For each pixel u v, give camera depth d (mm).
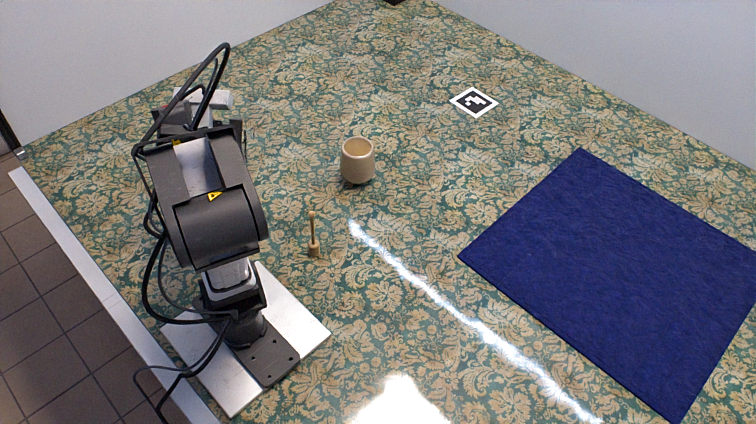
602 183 1123
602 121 1257
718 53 1099
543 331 904
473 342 888
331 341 882
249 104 1261
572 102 1299
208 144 592
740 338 903
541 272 975
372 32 1470
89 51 1144
